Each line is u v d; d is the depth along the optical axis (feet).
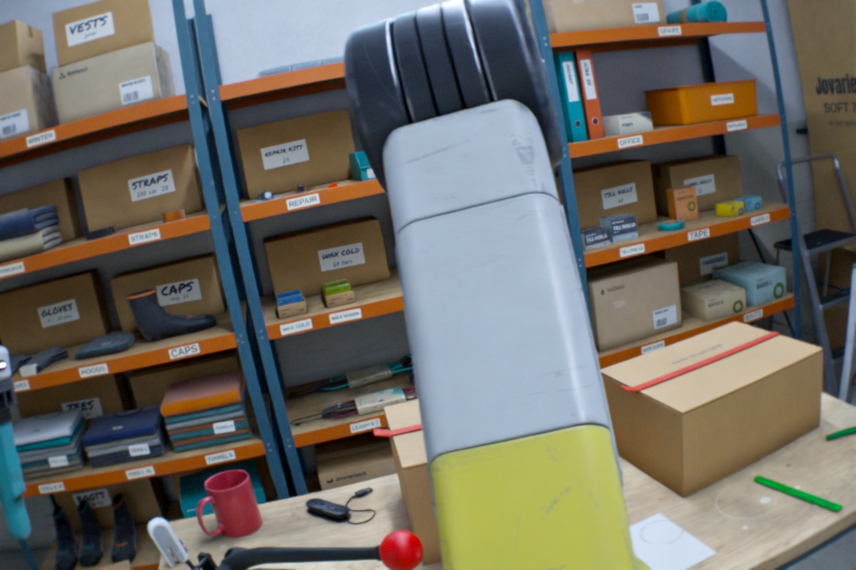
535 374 0.932
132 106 6.625
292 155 8.043
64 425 7.281
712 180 9.158
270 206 7.094
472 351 0.966
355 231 8.352
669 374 3.727
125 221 7.652
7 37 6.388
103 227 7.601
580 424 0.894
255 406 7.391
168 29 8.099
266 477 8.706
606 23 7.707
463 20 1.098
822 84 9.481
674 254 9.414
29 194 7.580
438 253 1.024
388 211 9.066
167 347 7.091
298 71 6.931
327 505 3.950
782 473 3.314
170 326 7.460
